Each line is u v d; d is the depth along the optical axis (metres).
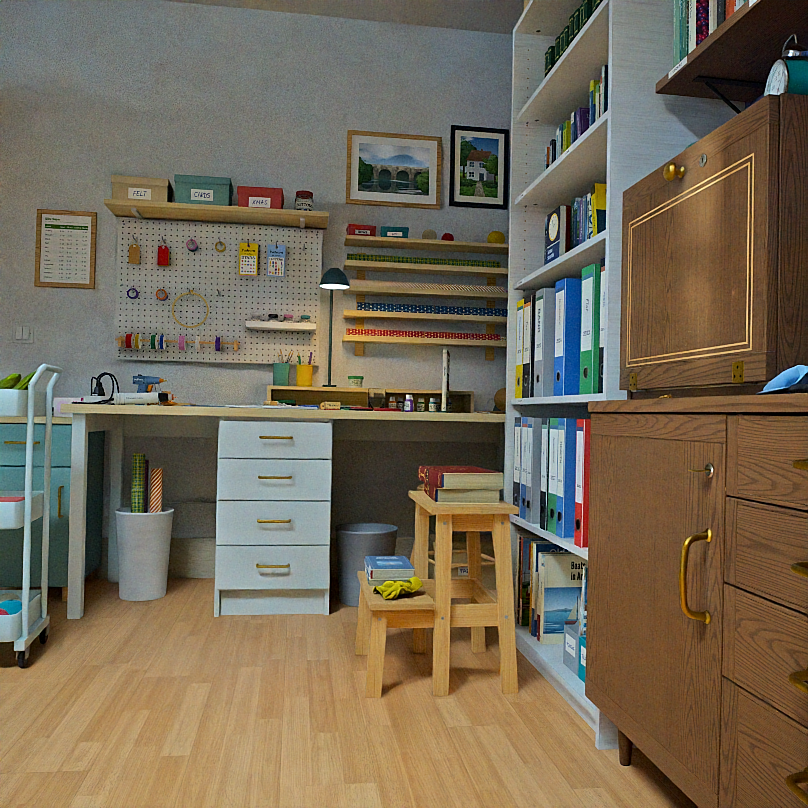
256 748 1.603
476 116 3.430
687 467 1.209
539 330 2.169
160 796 1.392
